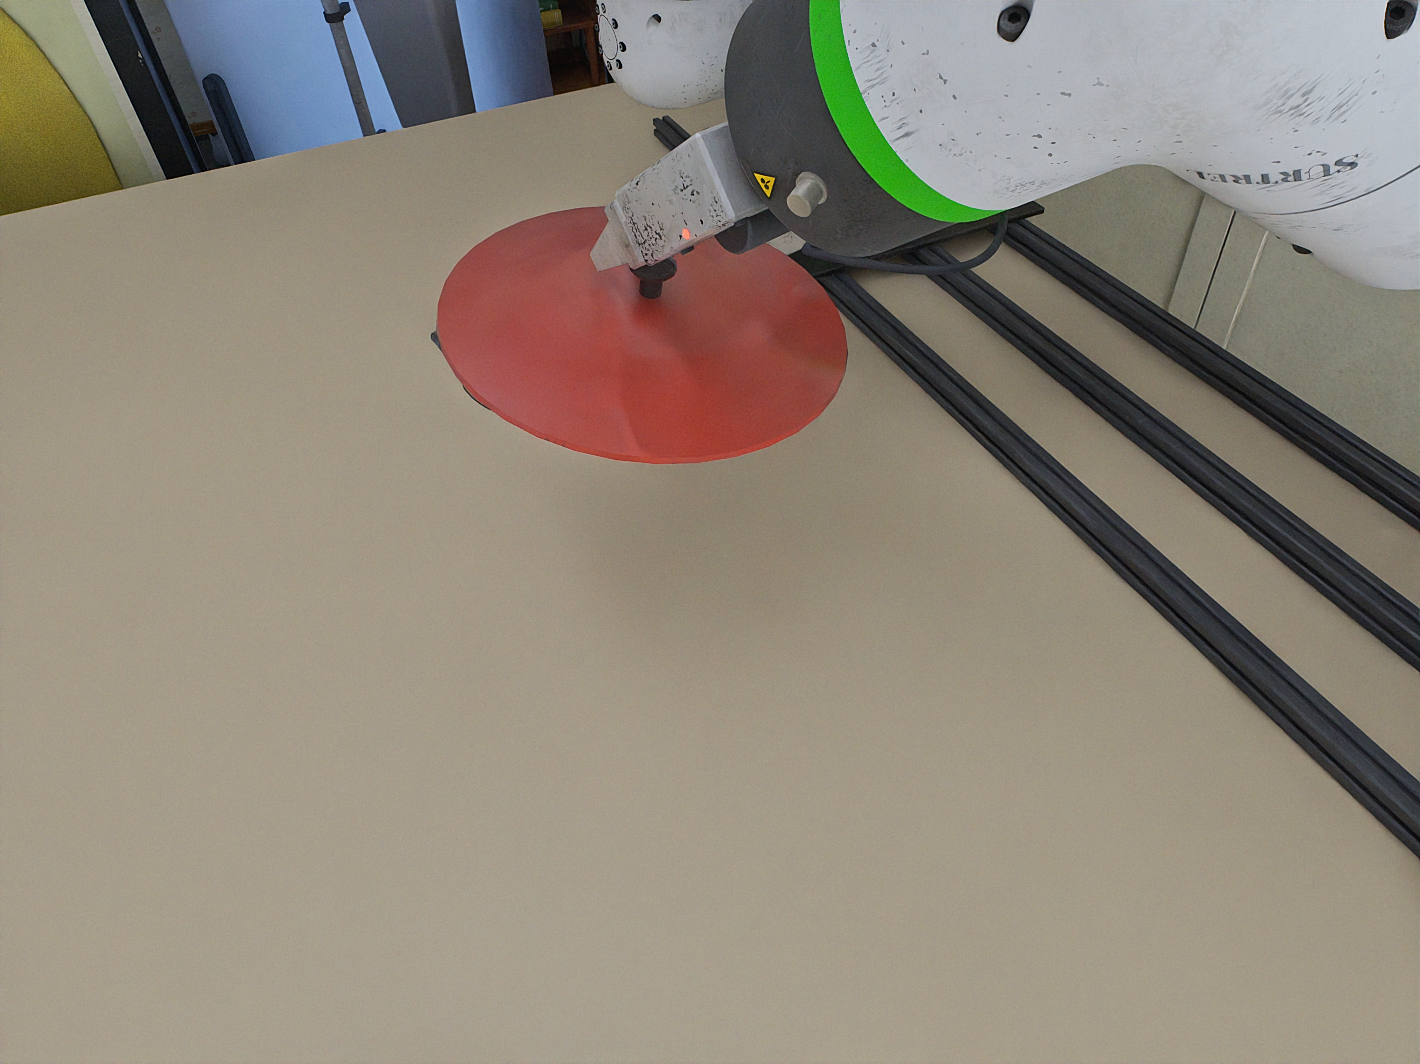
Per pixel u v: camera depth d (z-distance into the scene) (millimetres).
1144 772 508
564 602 614
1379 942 440
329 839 505
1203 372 736
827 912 464
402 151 1126
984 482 672
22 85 1565
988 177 279
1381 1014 419
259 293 910
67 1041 440
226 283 927
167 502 703
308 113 2048
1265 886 461
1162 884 465
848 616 593
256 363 826
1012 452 666
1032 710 538
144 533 681
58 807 527
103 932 476
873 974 442
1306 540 595
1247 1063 408
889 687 554
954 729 532
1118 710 535
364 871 491
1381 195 259
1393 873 463
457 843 499
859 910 464
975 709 541
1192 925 450
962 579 610
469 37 2012
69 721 568
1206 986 431
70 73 1632
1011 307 790
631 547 646
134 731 560
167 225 1022
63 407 795
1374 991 426
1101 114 241
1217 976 434
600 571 631
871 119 280
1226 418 708
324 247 969
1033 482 658
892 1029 425
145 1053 435
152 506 701
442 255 944
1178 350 756
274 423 764
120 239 1005
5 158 1602
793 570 623
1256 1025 419
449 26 1921
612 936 461
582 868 486
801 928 459
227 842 507
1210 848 476
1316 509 637
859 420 728
